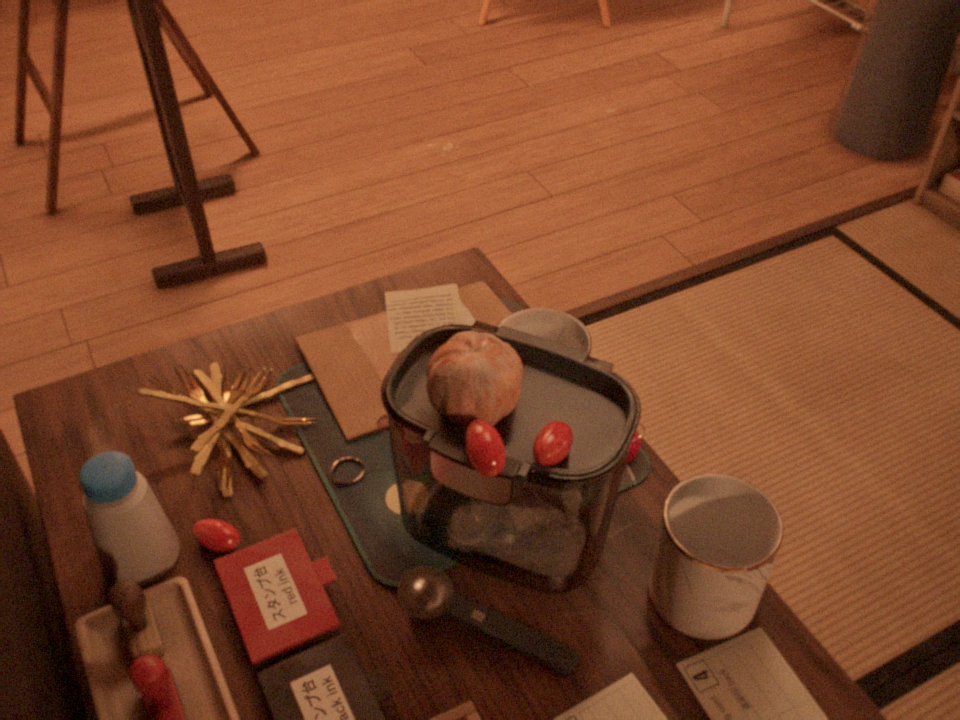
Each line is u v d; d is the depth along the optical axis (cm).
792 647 70.9
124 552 72.0
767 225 236.5
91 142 265.2
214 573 75.6
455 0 333.8
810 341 205.7
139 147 263.2
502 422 66.8
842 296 216.7
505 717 67.0
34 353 203.0
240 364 92.9
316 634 70.1
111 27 318.3
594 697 67.9
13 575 70.6
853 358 201.8
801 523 170.7
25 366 200.1
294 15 325.1
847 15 324.7
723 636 71.0
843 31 315.8
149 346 204.6
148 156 259.8
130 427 86.9
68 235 233.7
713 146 263.6
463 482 63.9
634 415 65.8
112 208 242.0
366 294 100.7
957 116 223.8
